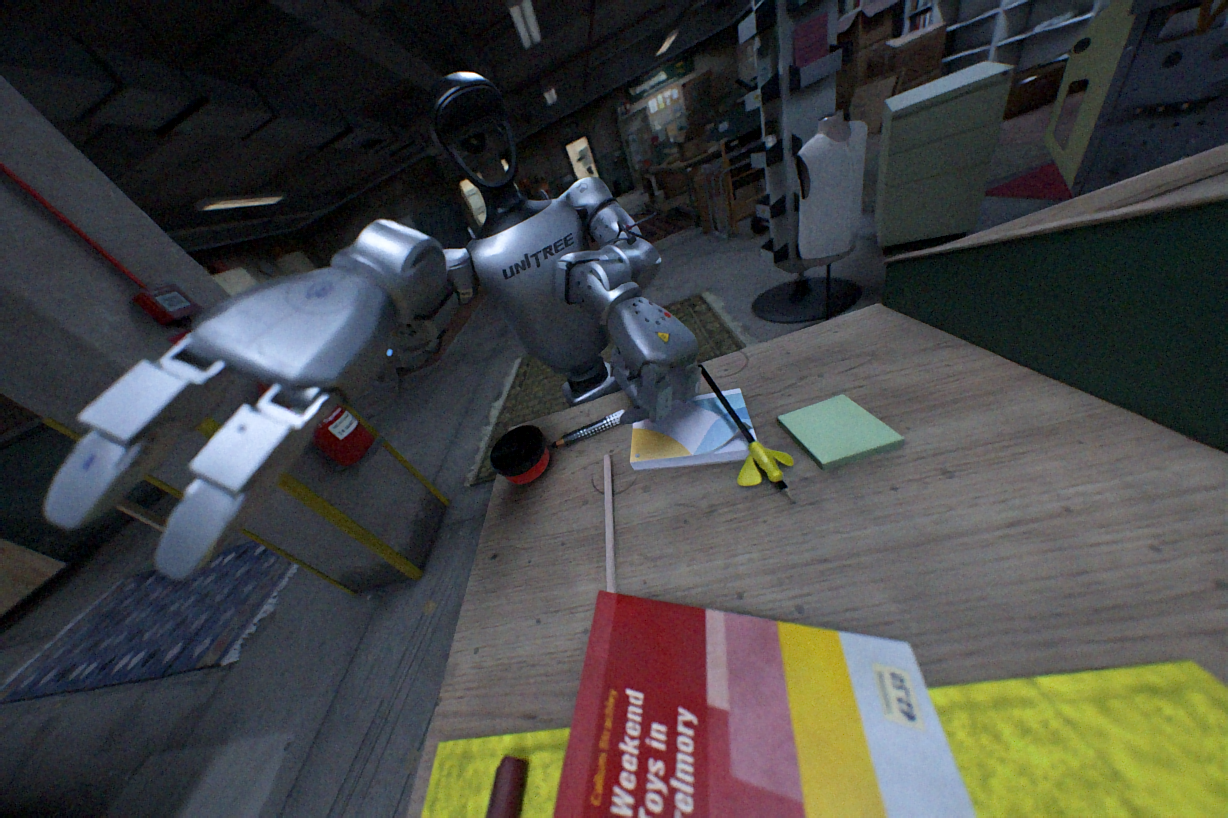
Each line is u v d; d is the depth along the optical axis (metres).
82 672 1.884
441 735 0.274
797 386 0.417
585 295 0.349
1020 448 0.271
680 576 0.297
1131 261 0.233
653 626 0.254
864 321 0.461
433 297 0.270
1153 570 0.196
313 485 1.162
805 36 1.256
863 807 0.161
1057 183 1.865
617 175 10.444
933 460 0.289
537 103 9.441
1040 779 0.158
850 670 0.197
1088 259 0.254
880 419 0.339
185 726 1.327
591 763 0.210
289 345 0.170
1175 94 0.837
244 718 1.251
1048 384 0.301
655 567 0.312
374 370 0.203
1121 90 0.940
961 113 1.511
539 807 0.217
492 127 0.475
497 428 2.189
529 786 0.226
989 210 1.927
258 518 1.188
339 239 7.382
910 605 0.225
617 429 0.489
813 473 0.322
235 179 5.379
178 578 0.145
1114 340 0.255
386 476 1.459
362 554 1.331
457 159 0.459
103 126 3.127
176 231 5.015
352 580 1.452
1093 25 0.951
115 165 3.316
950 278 0.363
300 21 2.757
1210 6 1.955
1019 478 0.256
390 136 5.003
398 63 3.686
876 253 2.043
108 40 2.420
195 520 0.147
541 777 0.227
